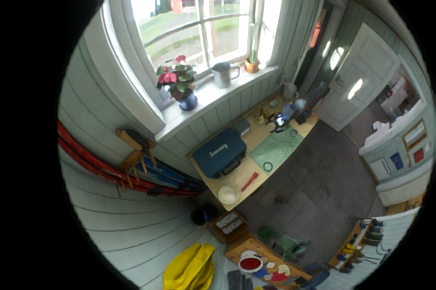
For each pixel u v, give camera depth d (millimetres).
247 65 623
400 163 734
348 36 920
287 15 430
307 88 2060
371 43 592
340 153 1847
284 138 942
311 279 581
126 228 208
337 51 1250
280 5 343
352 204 1341
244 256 681
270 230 1239
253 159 850
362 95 1215
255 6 394
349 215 1240
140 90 294
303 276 515
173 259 274
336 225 1191
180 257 311
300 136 959
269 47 584
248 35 553
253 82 723
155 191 574
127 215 286
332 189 1528
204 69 561
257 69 679
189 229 763
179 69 348
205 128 738
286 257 853
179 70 372
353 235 897
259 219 1339
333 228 1171
